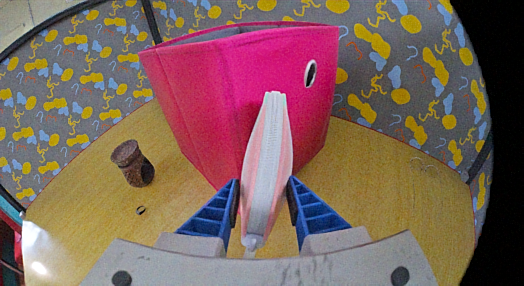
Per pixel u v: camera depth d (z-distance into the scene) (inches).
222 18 18.29
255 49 4.66
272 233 10.26
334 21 10.57
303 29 5.29
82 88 21.60
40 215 15.08
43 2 27.25
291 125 8.33
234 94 5.28
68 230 12.88
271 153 3.13
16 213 25.77
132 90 29.15
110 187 16.67
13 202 13.62
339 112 16.64
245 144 6.76
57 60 16.20
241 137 6.49
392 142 12.27
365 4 7.05
